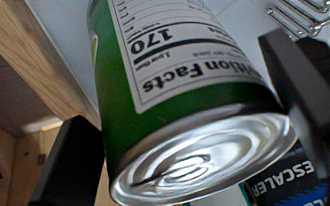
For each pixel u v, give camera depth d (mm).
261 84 75
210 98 64
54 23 140
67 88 158
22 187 1383
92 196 88
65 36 149
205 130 70
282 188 212
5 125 1483
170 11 93
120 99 79
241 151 92
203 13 99
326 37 219
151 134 65
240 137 81
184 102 65
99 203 1254
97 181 93
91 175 91
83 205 83
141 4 99
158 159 77
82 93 185
